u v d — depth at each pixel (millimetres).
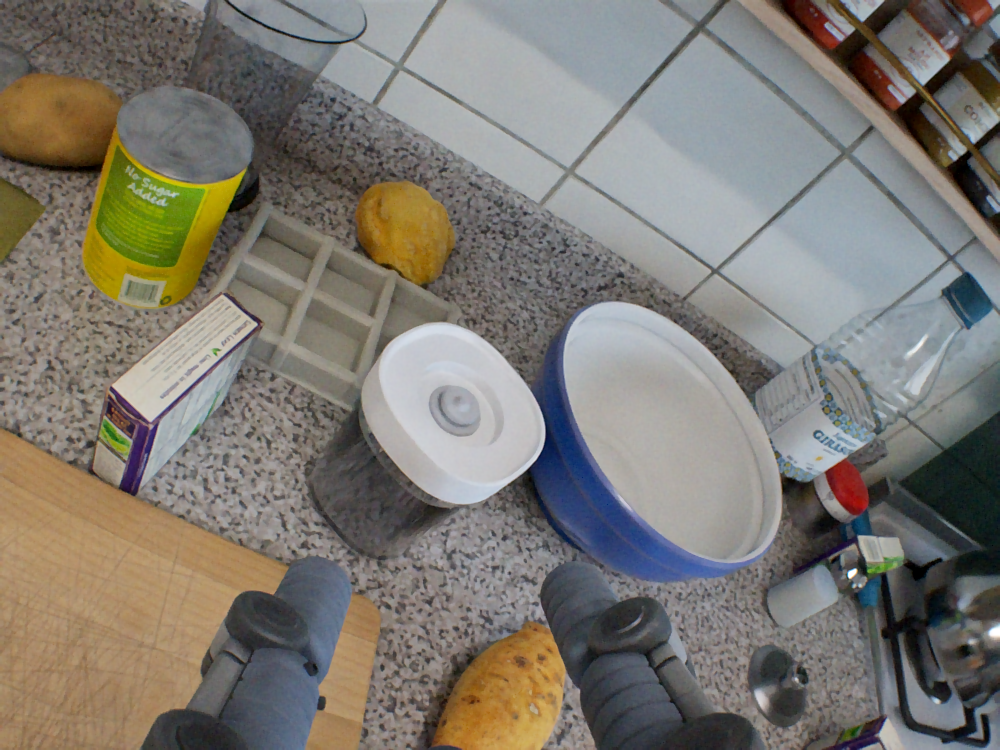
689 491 527
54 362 338
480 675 348
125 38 464
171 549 307
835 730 524
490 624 409
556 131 526
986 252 547
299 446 404
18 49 427
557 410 405
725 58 469
